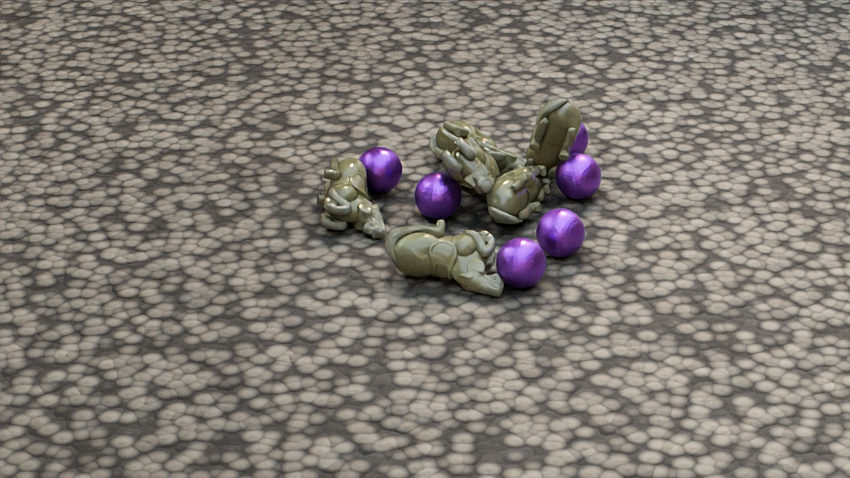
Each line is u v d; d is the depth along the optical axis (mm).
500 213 1762
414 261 1674
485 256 1687
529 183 1801
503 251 1677
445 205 1773
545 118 1813
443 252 1674
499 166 1862
